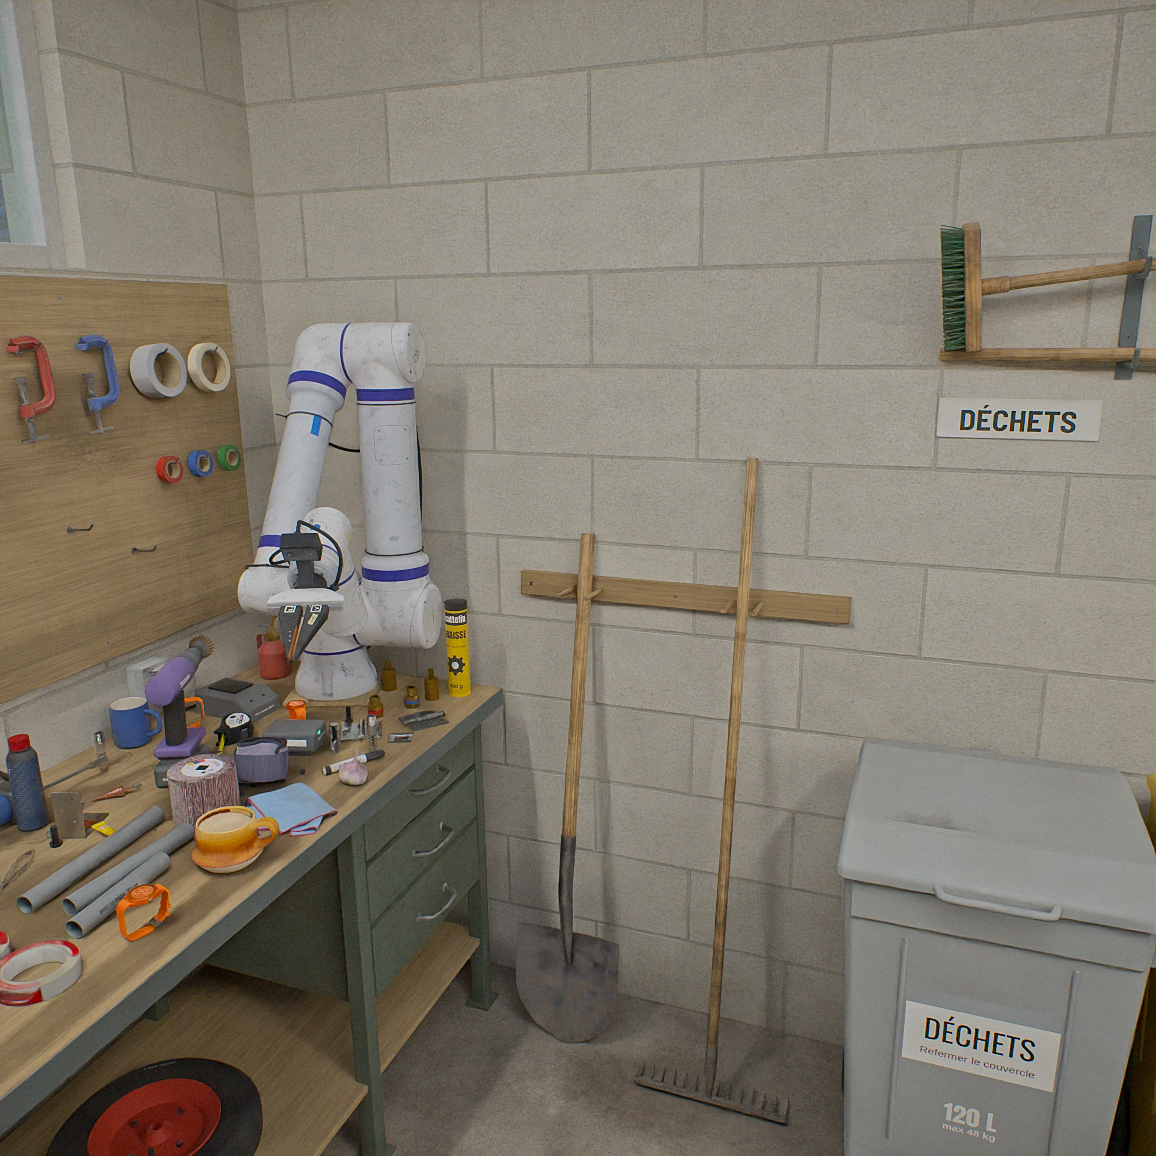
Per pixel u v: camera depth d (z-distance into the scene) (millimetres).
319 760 2031
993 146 1867
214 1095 1952
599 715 2470
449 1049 2461
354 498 2576
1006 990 1602
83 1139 1847
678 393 2199
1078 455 1942
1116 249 1836
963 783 1835
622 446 2277
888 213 1959
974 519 2040
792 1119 2233
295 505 2049
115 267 2078
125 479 2121
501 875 2701
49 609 1964
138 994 1345
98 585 2075
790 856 2375
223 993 2366
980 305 1862
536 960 2492
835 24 1913
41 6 1895
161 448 2212
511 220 2241
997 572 2049
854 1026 1724
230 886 1579
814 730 2276
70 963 1353
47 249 1977
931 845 1642
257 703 2249
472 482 2440
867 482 2099
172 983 1406
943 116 1885
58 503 1965
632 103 2084
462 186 2264
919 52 1873
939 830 1669
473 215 2271
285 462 2077
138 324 2121
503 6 2132
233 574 2472
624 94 2086
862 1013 1711
